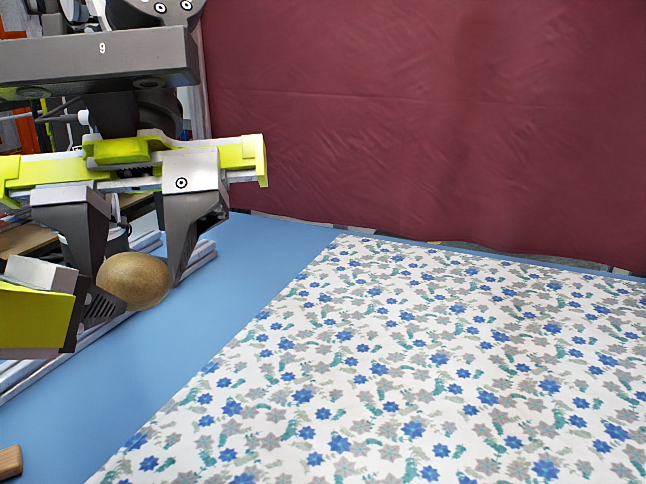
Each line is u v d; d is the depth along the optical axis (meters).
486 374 0.623
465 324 0.723
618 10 0.748
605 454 0.508
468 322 0.728
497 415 0.559
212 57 1.041
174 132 0.370
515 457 0.506
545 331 0.706
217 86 1.063
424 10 0.843
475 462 0.501
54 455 0.515
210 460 0.506
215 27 1.012
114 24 0.330
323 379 0.617
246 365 0.643
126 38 0.284
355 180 1.019
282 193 1.101
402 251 0.948
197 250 0.891
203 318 0.746
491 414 0.561
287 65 0.988
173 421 0.556
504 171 0.894
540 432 0.536
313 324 0.727
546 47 0.792
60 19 0.295
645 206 0.824
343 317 0.743
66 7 0.392
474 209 0.955
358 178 1.015
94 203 0.347
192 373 0.631
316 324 0.727
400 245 0.972
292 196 1.092
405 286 0.826
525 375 0.620
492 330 0.709
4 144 4.387
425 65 0.871
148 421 0.556
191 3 0.323
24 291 0.187
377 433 0.537
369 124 0.963
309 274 0.867
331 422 0.552
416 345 0.679
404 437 0.531
